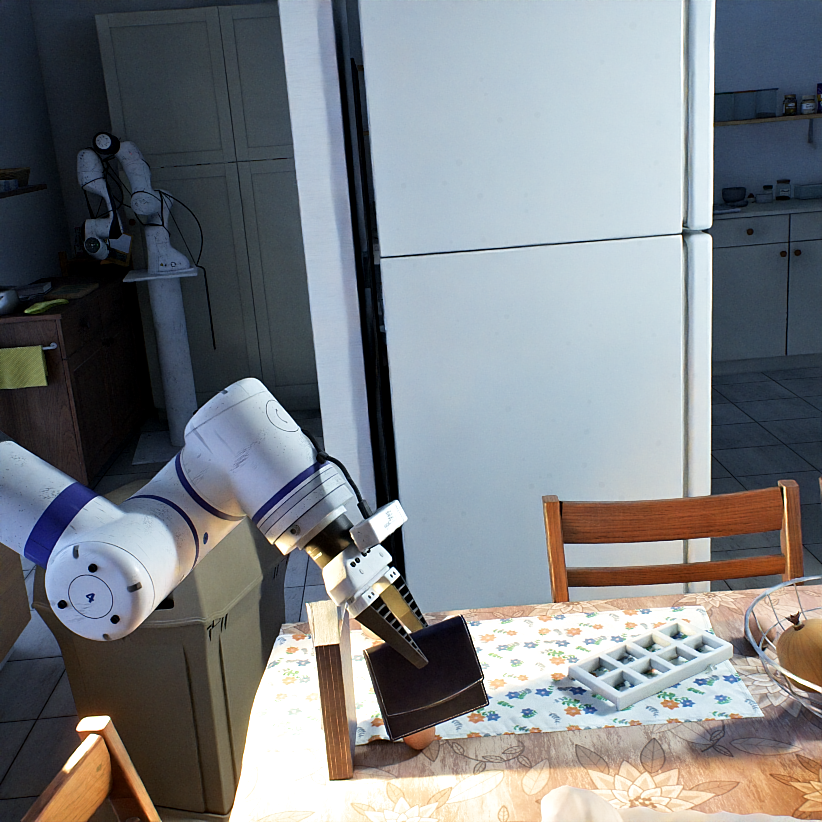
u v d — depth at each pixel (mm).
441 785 1193
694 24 1941
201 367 5512
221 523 1074
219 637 2181
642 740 1249
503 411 2128
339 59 2149
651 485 2186
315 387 5561
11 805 2479
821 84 5738
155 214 4904
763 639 1306
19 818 2430
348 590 1010
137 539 957
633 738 1254
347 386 2135
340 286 2078
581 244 2042
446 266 2041
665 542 2223
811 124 5864
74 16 5551
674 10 1931
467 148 1982
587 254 2047
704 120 1987
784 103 5741
